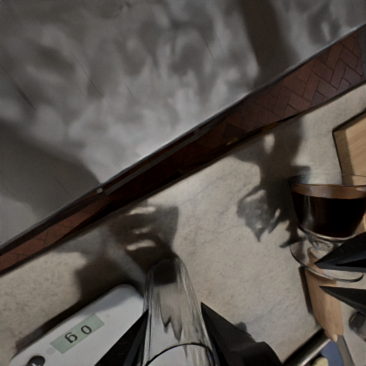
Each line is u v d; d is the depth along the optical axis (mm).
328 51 1273
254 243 220
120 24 134
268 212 219
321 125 221
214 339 96
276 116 1233
